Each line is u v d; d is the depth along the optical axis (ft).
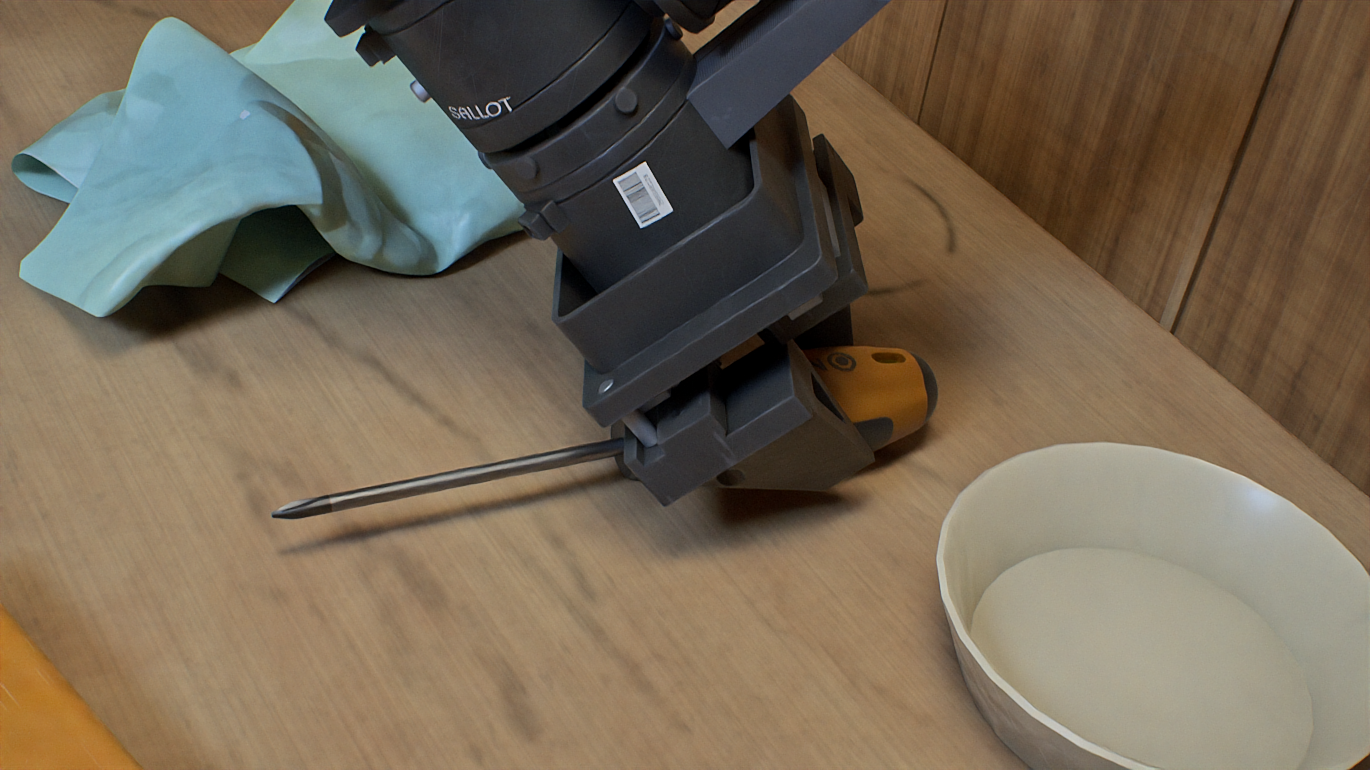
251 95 1.668
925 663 1.460
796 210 1.421
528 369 1.689
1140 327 1.877
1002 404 1.743
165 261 1.656
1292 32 1.701
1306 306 1.772
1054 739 1.302
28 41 2.032
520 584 1.470
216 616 1.400
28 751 1.158
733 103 1.405
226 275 1.729
